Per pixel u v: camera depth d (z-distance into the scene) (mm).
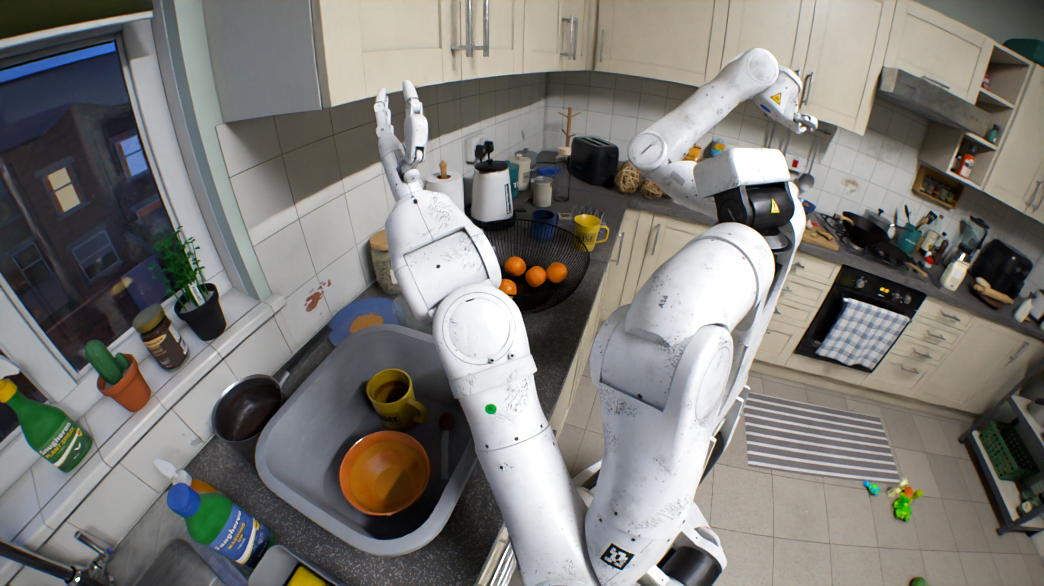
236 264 608
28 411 211
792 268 1415
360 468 514
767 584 939
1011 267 912
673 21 1253
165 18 307
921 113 980
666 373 252
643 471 254
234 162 502
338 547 430
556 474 310
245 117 429
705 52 1280
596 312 1636
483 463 317
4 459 192
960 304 1008
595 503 289
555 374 744
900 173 1303
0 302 203
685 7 1193
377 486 514
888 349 1337
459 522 488
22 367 243
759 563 1019
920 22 712
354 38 356
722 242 316
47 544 191
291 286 712
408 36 449
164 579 325
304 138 638
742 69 528
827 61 1046
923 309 1160
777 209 354
